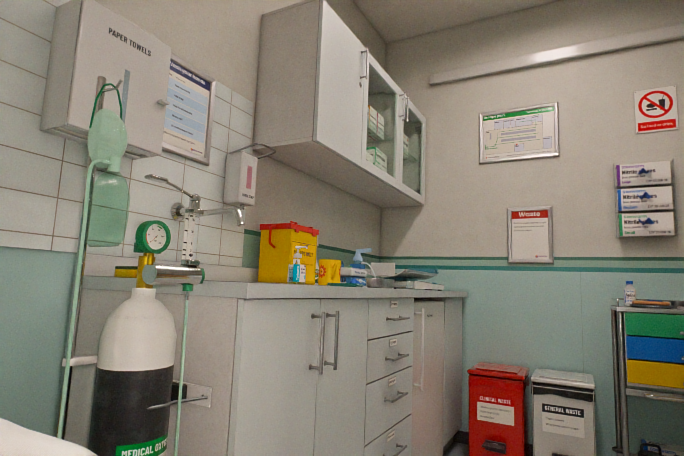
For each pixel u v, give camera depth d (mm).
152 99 1248
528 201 2603
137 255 1336
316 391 1139
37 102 1097
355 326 1345
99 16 1114
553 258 2490
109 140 828
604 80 2496
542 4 2714
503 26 2817
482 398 2271
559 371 2327
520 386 2193
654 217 2234
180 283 858
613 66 2484
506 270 2609
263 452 940
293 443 1039
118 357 798
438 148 2916
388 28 3028
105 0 1275
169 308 997
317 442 1133
